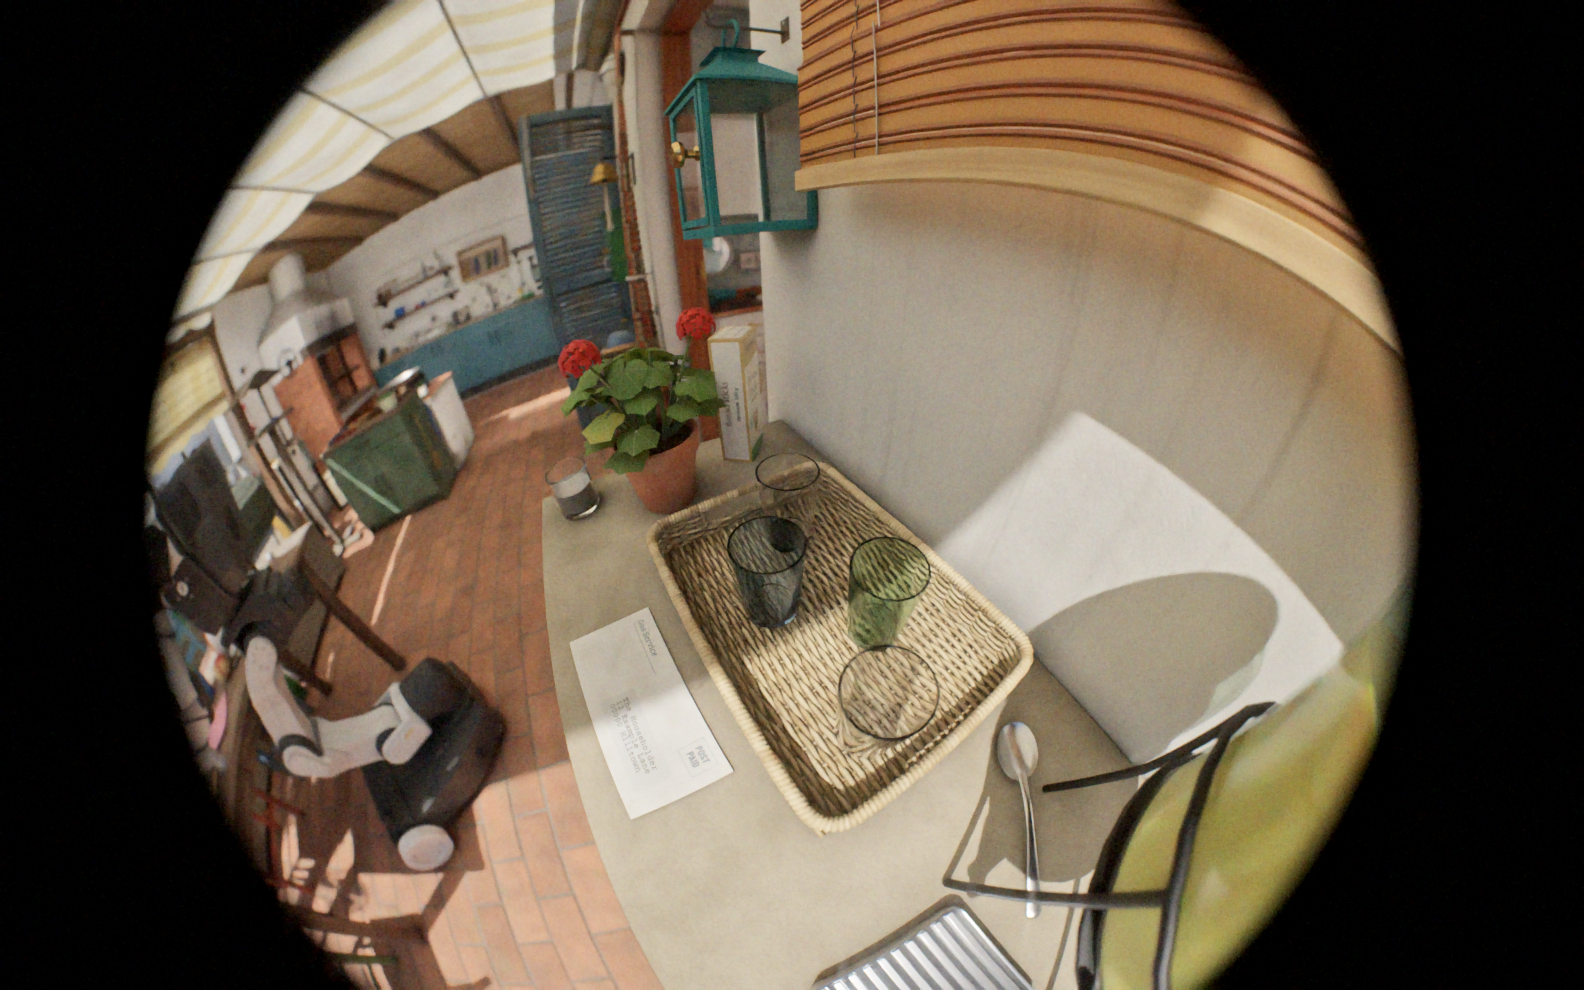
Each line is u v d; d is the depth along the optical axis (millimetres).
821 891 183
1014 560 325
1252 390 92
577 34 598
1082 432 223
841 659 334
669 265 1263
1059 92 76
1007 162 127
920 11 88
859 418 485
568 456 2210
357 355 2105
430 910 336
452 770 652
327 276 1622
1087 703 264
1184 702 161
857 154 219
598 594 404
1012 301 233
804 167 277
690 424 488
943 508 400
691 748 275
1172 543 171
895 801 236
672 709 302
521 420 2745
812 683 316
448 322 2953
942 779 245
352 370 2031
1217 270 85
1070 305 192
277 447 900
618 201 1489
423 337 2762
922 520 440
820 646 346
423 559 1517
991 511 336
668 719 295
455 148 1412
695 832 221
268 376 733
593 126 1121
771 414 738
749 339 491
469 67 452
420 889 379
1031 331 231
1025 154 115
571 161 1195
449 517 1790
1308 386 53
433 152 1247
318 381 1461
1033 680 300
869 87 166
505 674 1091
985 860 183
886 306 361
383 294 2333
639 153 940
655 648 350
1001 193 190
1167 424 157
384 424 1419
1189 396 136
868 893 178
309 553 1052
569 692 310
